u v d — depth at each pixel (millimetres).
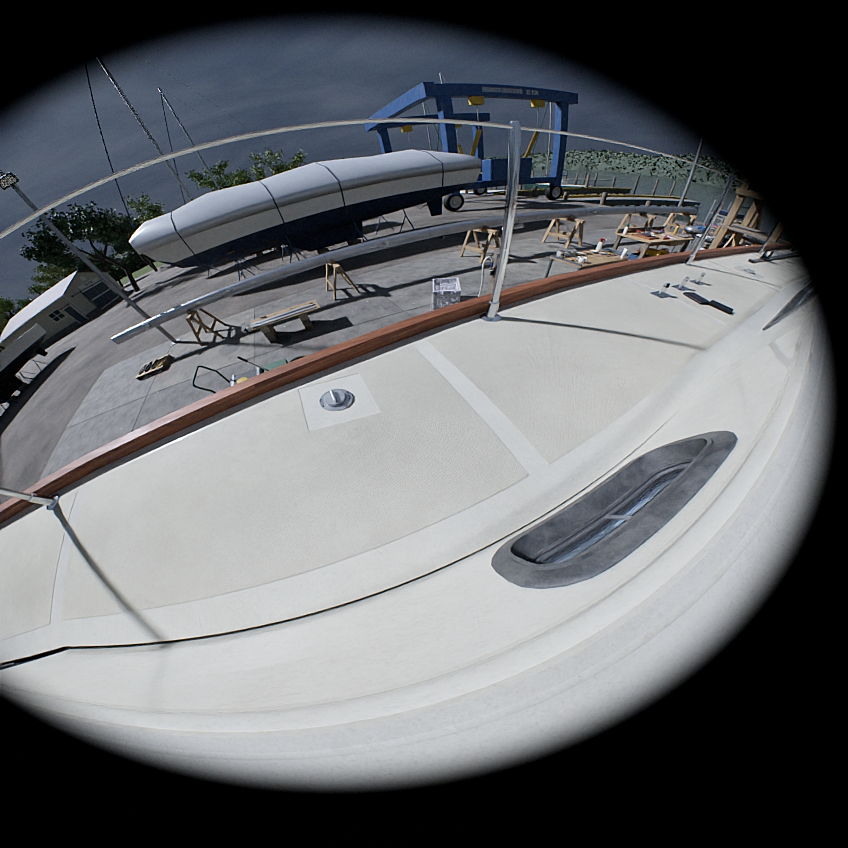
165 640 281
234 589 343
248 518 437
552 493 346
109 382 5248
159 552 411
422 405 541
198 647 253
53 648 249
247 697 121
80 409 4779
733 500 85
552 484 356
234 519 440
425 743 50
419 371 618
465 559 315
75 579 377
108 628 295
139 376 4634
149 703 109
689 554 80
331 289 5168
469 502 375
